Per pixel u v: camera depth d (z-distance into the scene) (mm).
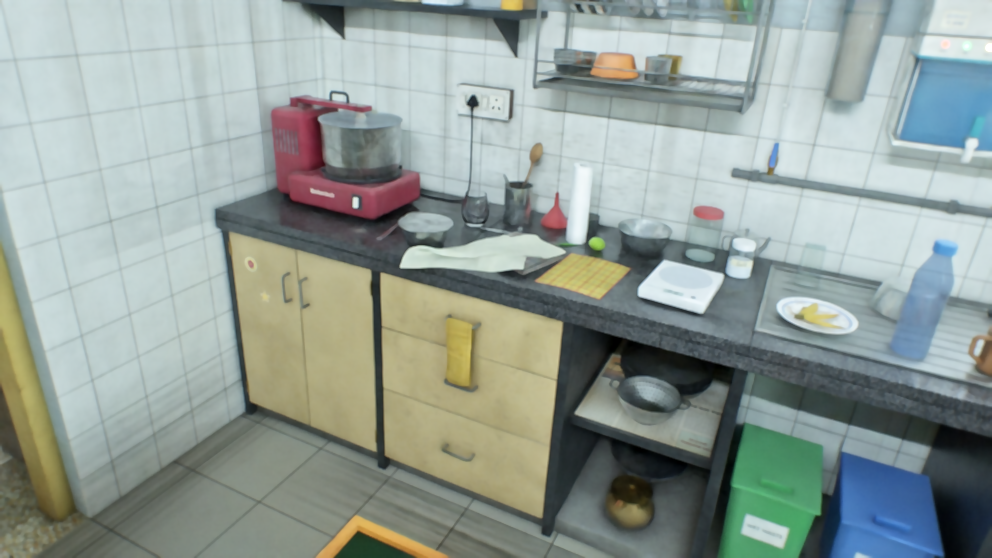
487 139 2275
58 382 1805
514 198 2112
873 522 1630
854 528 1635
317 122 2172
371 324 2039
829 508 1908
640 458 2273
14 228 1613
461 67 2223
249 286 2236
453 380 1908
